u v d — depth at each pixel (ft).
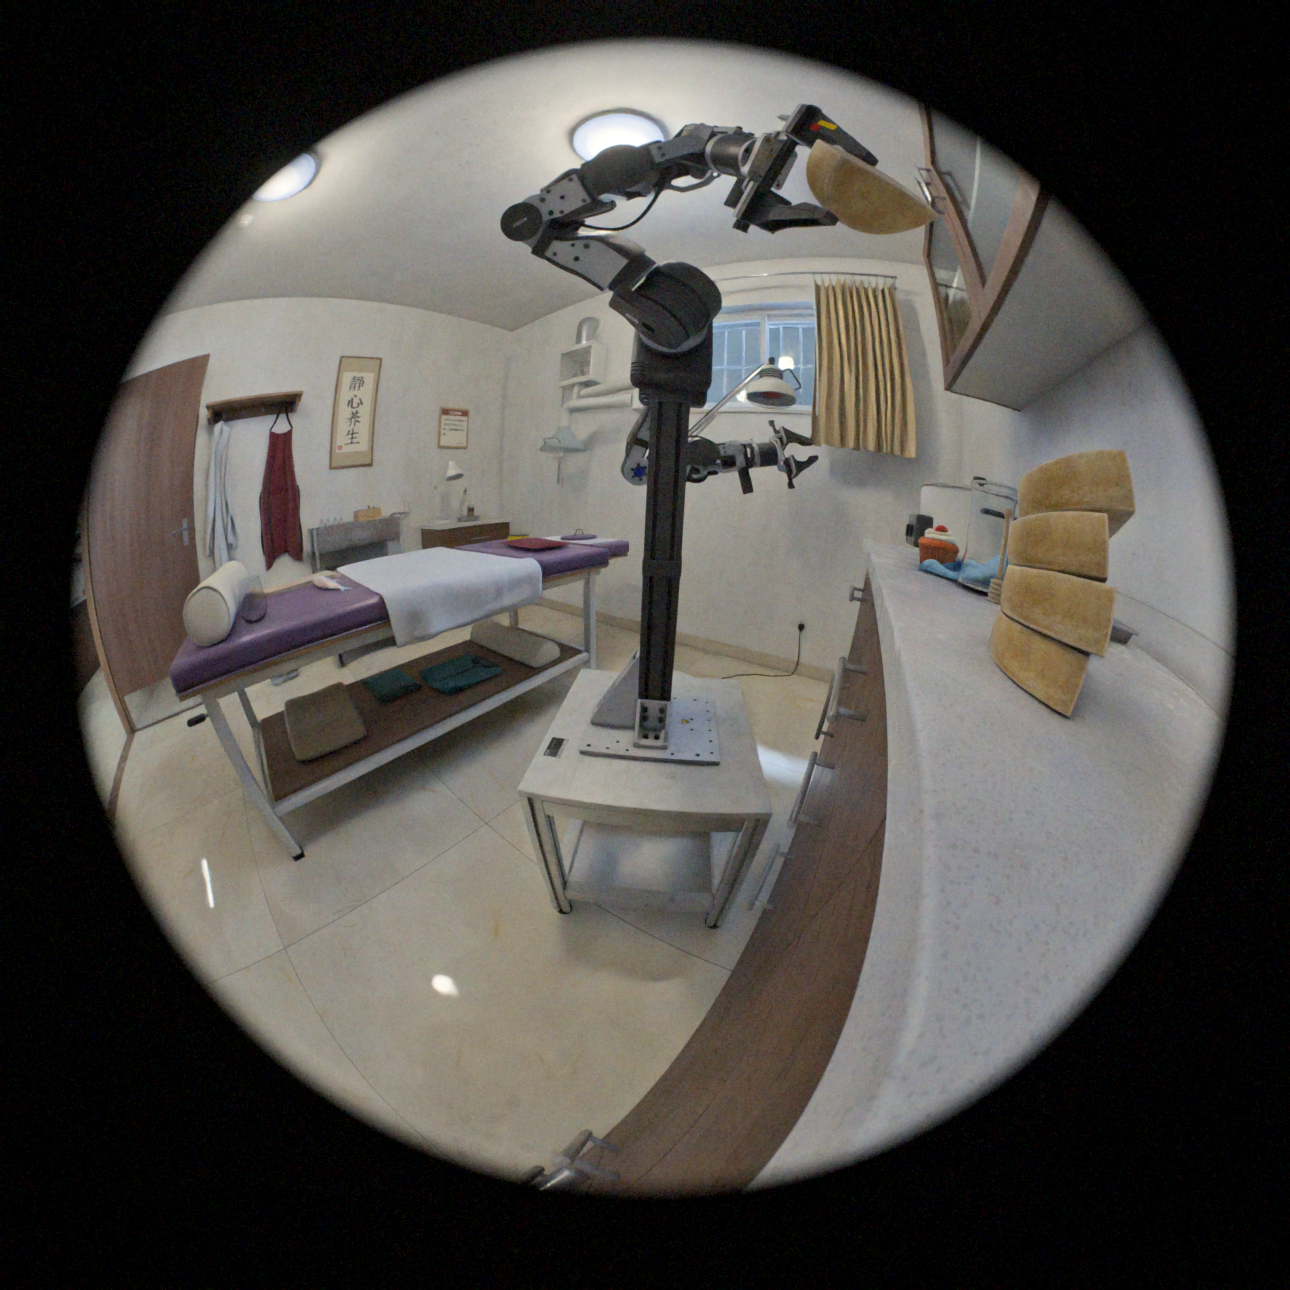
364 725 3.066
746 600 6.680
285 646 1.763
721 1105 0.173
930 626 0.629
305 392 4.010
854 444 4.455
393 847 2.394
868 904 0.337
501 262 4.375
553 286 5.692
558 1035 1.163
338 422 4.968
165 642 2.066
